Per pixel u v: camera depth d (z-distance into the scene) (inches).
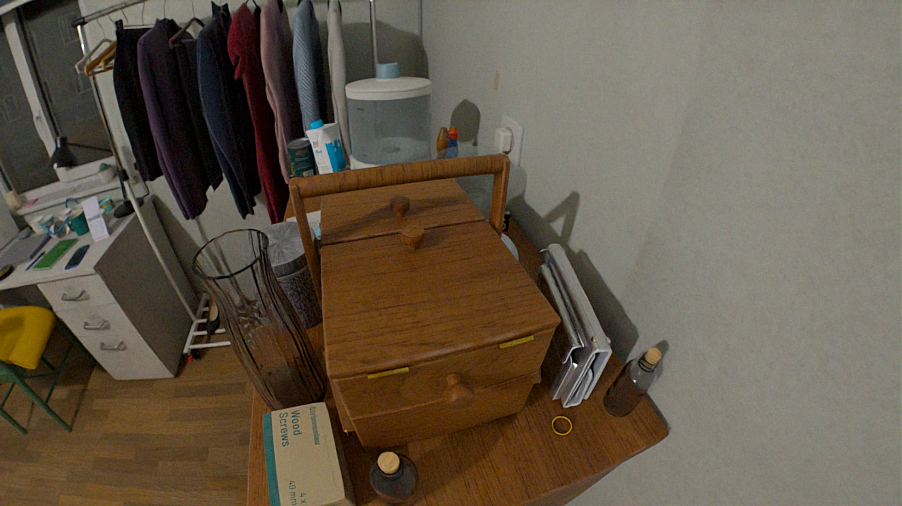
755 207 8.16
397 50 51.36
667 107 11.12
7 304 40.99
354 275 11.14
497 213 13.74
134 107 28.81
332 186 11.02
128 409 43.60
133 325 41.32
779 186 7.16
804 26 4.97
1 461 26.56
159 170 35.28
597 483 18.17
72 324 37.31
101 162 47.77
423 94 24.28
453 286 10.76
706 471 9.93
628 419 12.58
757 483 7.40
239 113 38.32
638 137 13.13
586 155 17.15
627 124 13.62
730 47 7.60
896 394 3.59
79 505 27.18
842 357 5.22
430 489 10.70
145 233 48.47
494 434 12.58
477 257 11.99
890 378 3.80
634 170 13.82
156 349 46.42
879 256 4.28
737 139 8.38
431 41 43.18
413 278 11.06
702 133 9.78
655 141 12.20
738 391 8.96
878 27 3.18
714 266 10.16
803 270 6.60
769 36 6.13
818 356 6.00
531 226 24.90
